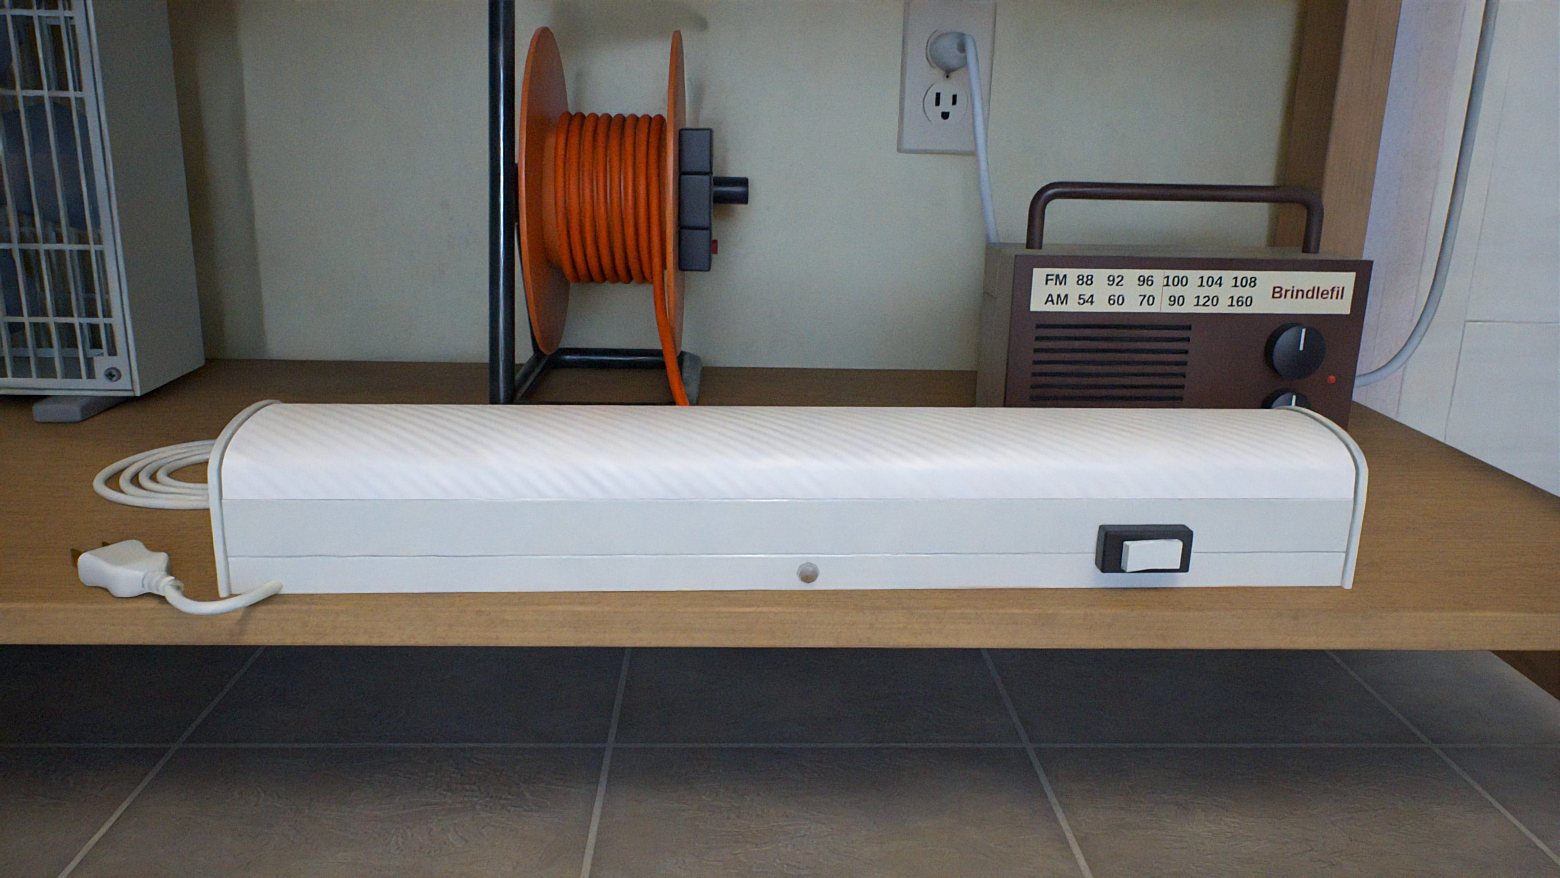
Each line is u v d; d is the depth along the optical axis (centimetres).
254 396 79.1
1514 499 64.2
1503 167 96.9
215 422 72.5
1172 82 91.5
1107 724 67.7
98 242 79.7
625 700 69.0
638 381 86.3
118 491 59.5
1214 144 92.9
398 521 47.3
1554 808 60.5
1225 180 93.7
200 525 55.1
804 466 48.3
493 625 47.4
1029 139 92.2
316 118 89.5
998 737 66.0
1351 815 59.4
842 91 90.6
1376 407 97.9
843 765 62.7
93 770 60.5
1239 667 75.2
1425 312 83.0
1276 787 61.8
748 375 89.2
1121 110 91.9
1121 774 62.6
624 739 64.7
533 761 62.3
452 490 47.2
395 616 47.1
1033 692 71.2
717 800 59.3
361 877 52.7
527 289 70.7
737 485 48.1
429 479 47.0
